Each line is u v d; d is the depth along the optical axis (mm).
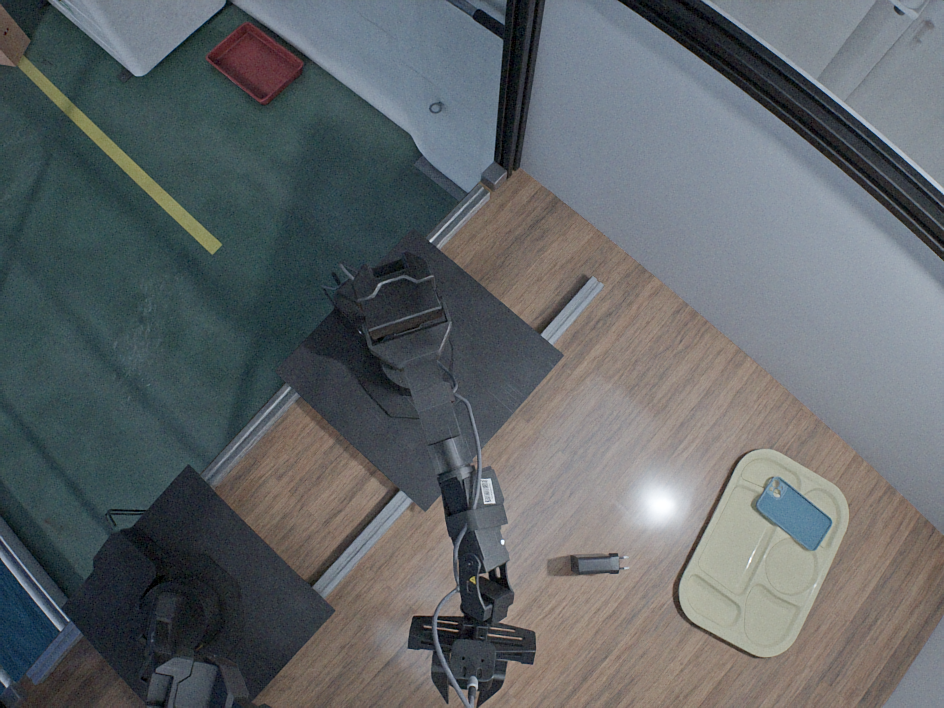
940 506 1129
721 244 1054
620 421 1247
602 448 1236
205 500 1174
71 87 2447
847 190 754
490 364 1233
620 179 1124
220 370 2193
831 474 1225
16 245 2294
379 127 2394
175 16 2282
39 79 2459
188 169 2357
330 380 1224
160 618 951
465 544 741
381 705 1132
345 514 1207
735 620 1154
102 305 2241
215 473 1191
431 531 1202
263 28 2498
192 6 2313
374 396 1209
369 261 2278
